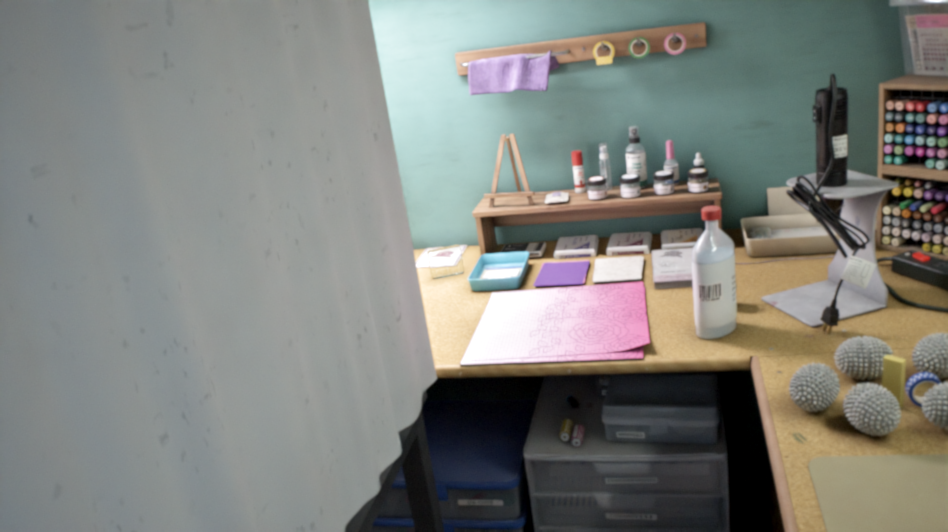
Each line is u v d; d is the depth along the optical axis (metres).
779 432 1.035
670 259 1.650
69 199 0.529
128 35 0.607
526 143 1.859
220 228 0.714
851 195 1.245
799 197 1.299
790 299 1.405
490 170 1.900
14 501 0.456
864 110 1.674
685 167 1.799
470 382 2.117
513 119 1.845
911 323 1.264
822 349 1.228
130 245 0.587
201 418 0.649
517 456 1.596
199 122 0.688
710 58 1.706
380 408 1.057
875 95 1.659
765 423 1.067
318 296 0.907
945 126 1.413
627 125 1.794
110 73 0.566
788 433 1.030
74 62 0.540
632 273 1.622
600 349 1.329
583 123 1.814
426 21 1.809
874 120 1.676
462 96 1.852
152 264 0.602
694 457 1.413
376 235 1.081
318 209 0.902
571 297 1.560
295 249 0.867
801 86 1.685
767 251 1.618
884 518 0.850
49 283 0.509
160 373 0.617
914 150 1.470
